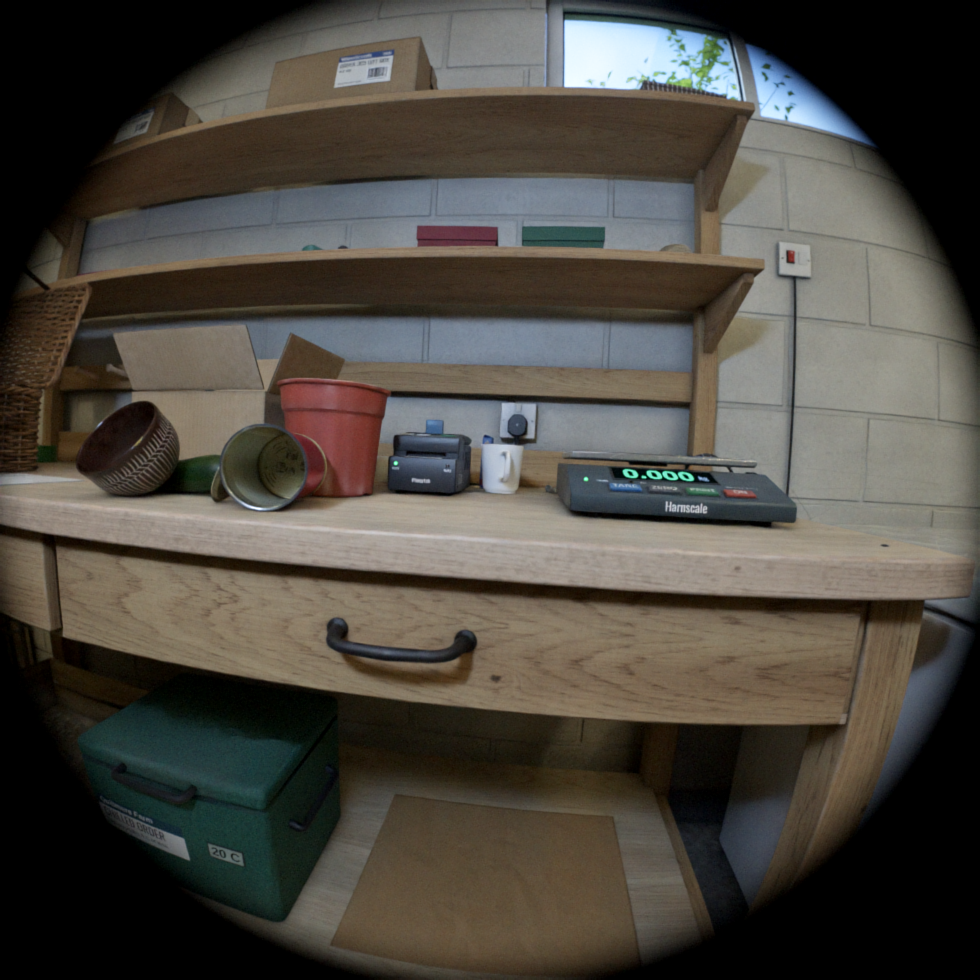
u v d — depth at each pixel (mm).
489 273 882
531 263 825
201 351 634
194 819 594
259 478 546
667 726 1006
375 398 628
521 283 926
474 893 717
